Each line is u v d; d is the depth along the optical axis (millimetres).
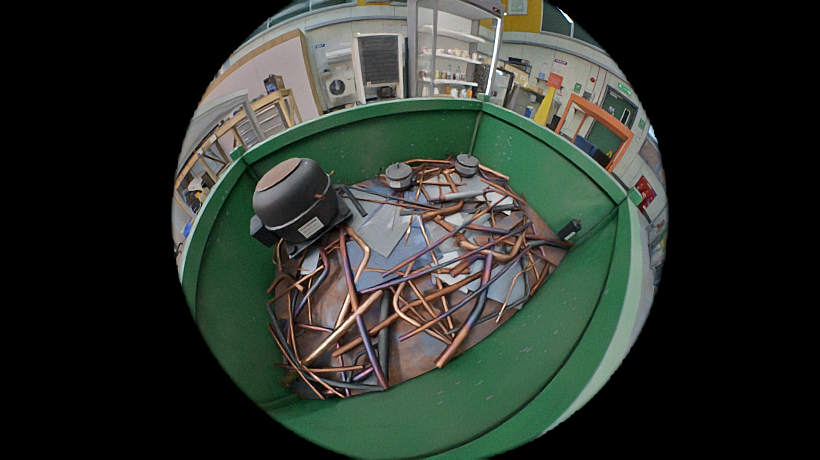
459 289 293
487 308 278
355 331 244
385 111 374
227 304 107
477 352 195
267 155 287
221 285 111
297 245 292
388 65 1166
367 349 193
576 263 228
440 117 478
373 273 299
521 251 329
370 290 255
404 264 292
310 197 241
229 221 178
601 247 168
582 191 273
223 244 147
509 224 398
